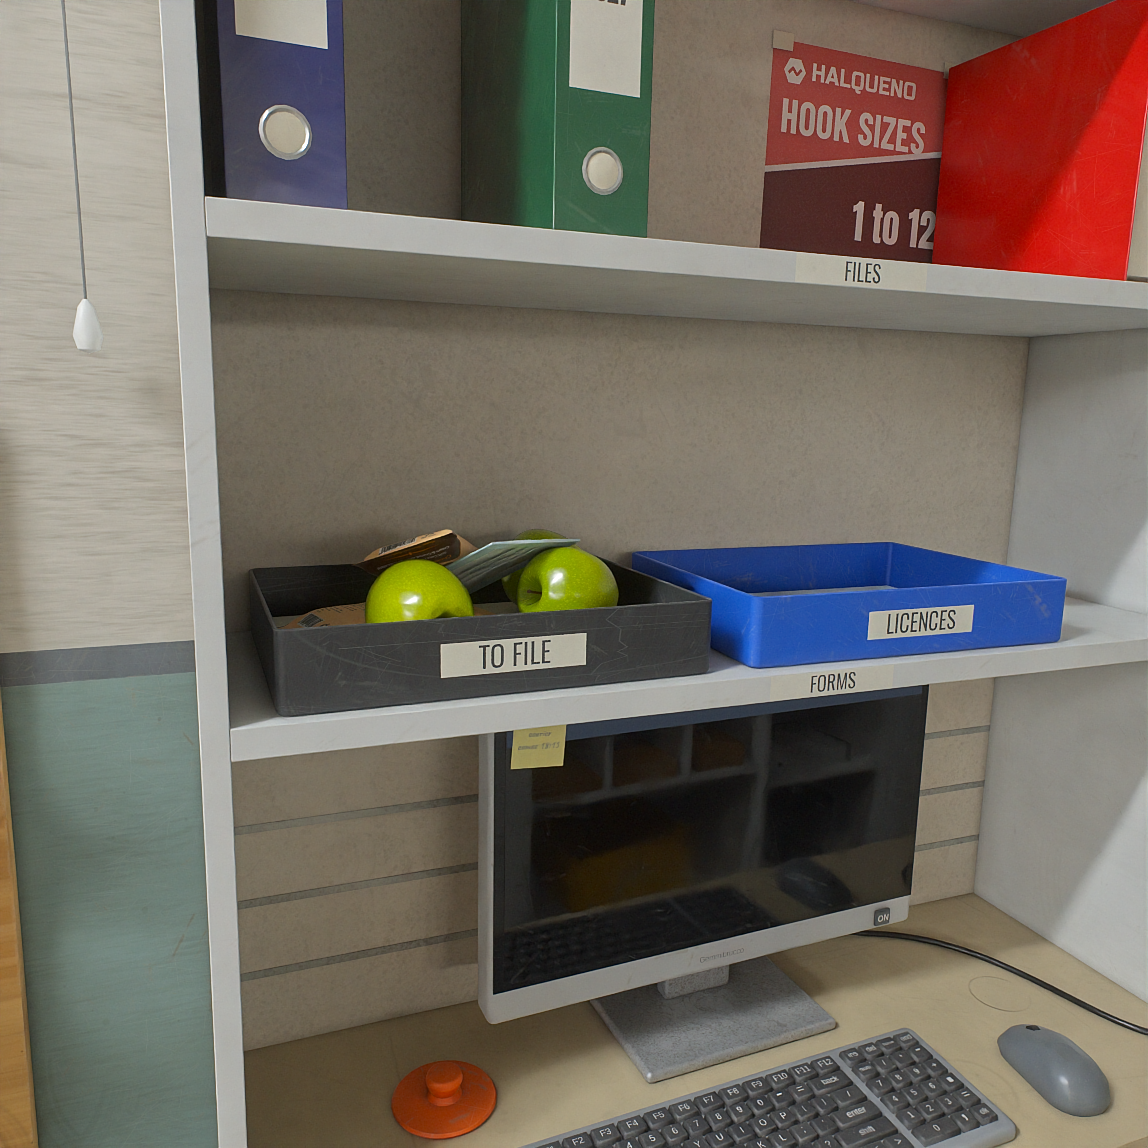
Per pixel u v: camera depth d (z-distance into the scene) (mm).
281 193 570
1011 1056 912
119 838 857
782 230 975
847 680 765
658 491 975
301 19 558
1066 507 1083
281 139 565
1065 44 883
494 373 890
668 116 909
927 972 1065
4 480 776
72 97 748
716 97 924
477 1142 807
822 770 962
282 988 917
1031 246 926
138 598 828
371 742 627
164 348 802
